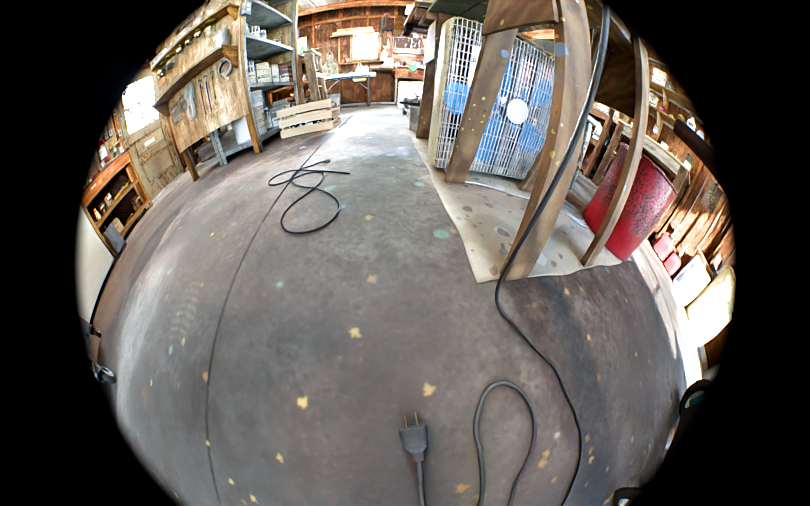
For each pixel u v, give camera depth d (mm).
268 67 567
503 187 556
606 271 347
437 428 165
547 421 152
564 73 77
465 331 247
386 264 315
